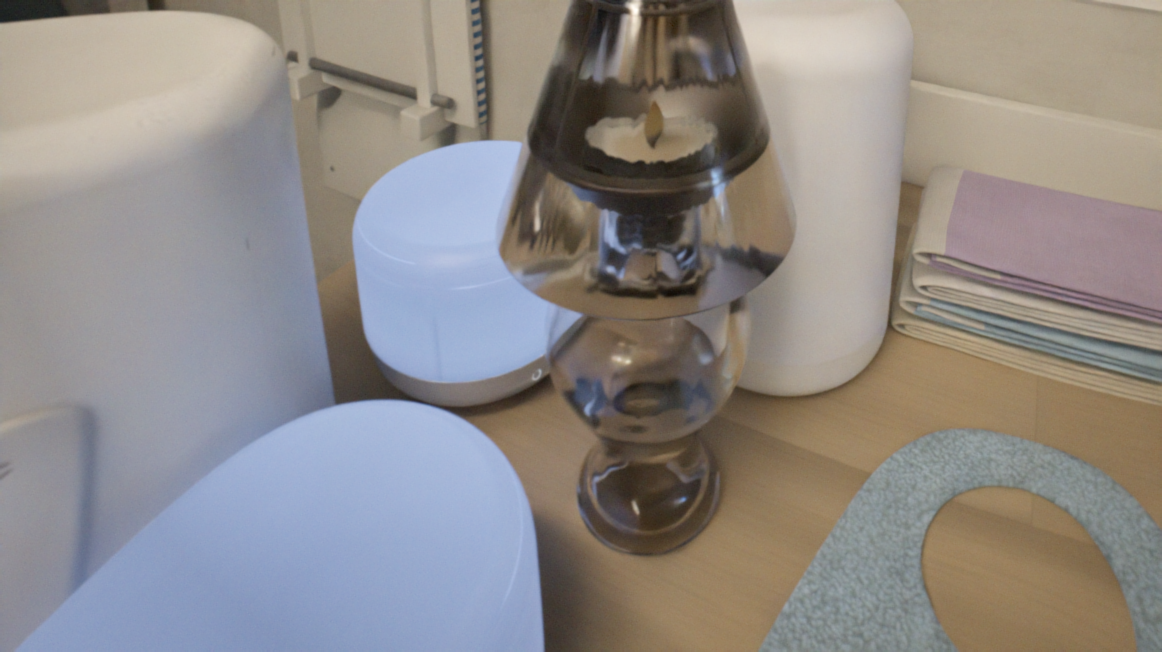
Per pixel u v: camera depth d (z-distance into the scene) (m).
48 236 0.206
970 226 0.477
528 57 0.814
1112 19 0.580
